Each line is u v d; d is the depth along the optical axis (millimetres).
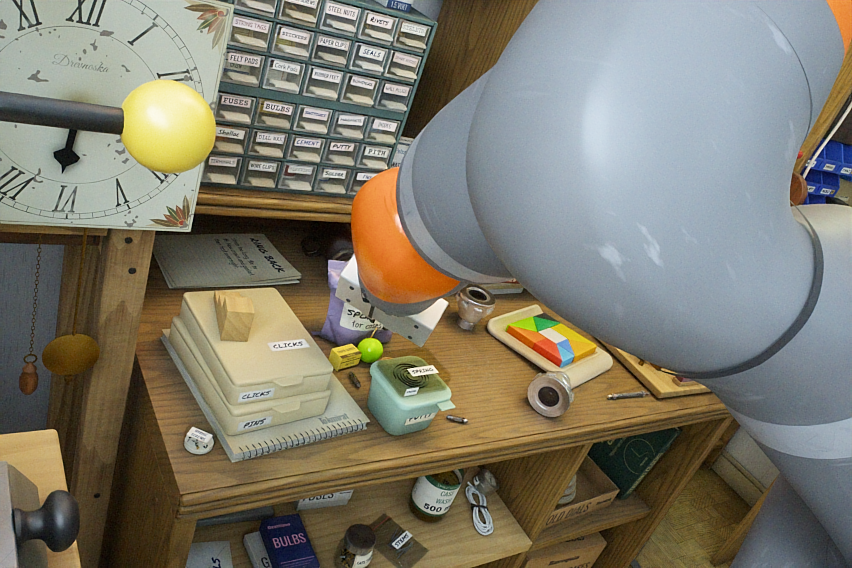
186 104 218
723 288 284
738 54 260
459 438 967
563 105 262
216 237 1198
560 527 1367
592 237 267
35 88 580
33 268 1172
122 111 217
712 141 260
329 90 979
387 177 637
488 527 1255
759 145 269
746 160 268
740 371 323
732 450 2317
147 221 695
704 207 267
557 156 262
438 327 1200
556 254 279
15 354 1246
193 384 863
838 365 330
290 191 1008
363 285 754
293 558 1014
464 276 513
